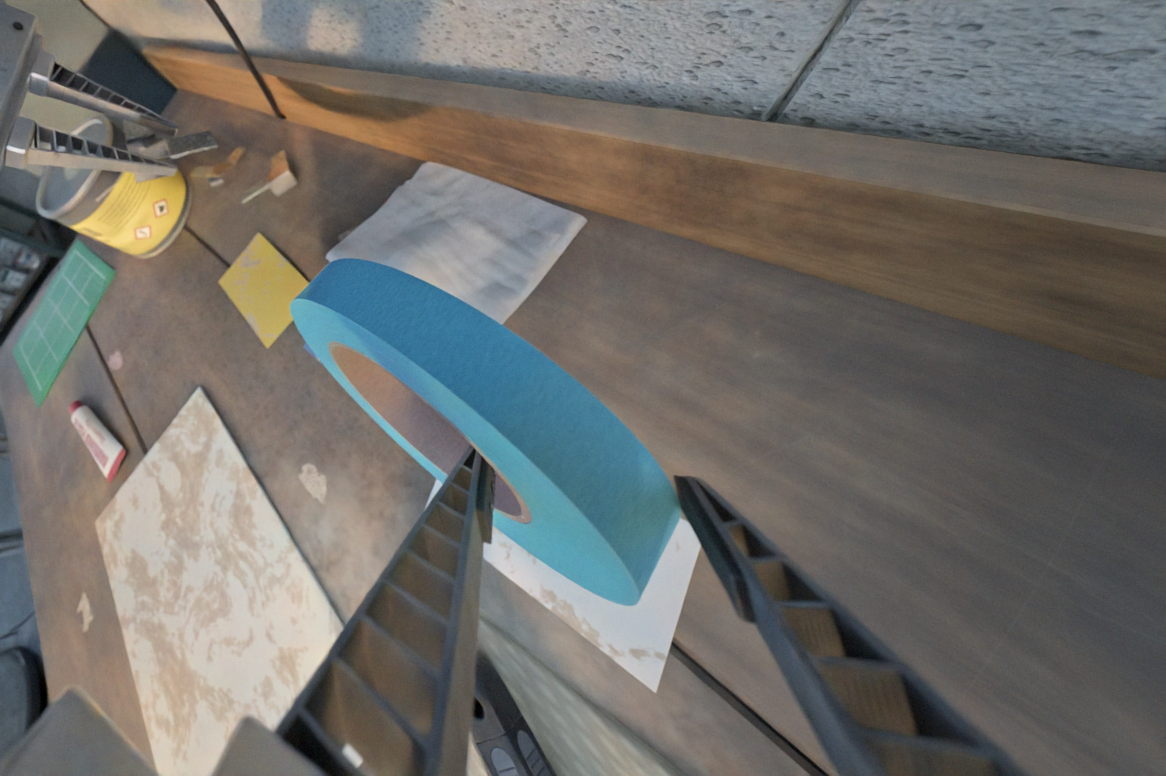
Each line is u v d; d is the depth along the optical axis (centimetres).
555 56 22.6
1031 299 14.8
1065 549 14.4
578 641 20.1
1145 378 14.8
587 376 24.0
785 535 17.9
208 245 52.6
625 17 18.5
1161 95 11.5
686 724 17.4
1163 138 12.1
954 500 16.0
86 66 79.8
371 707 6.1
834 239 17.7
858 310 19.2
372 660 7.2
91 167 25.7
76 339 59.6
